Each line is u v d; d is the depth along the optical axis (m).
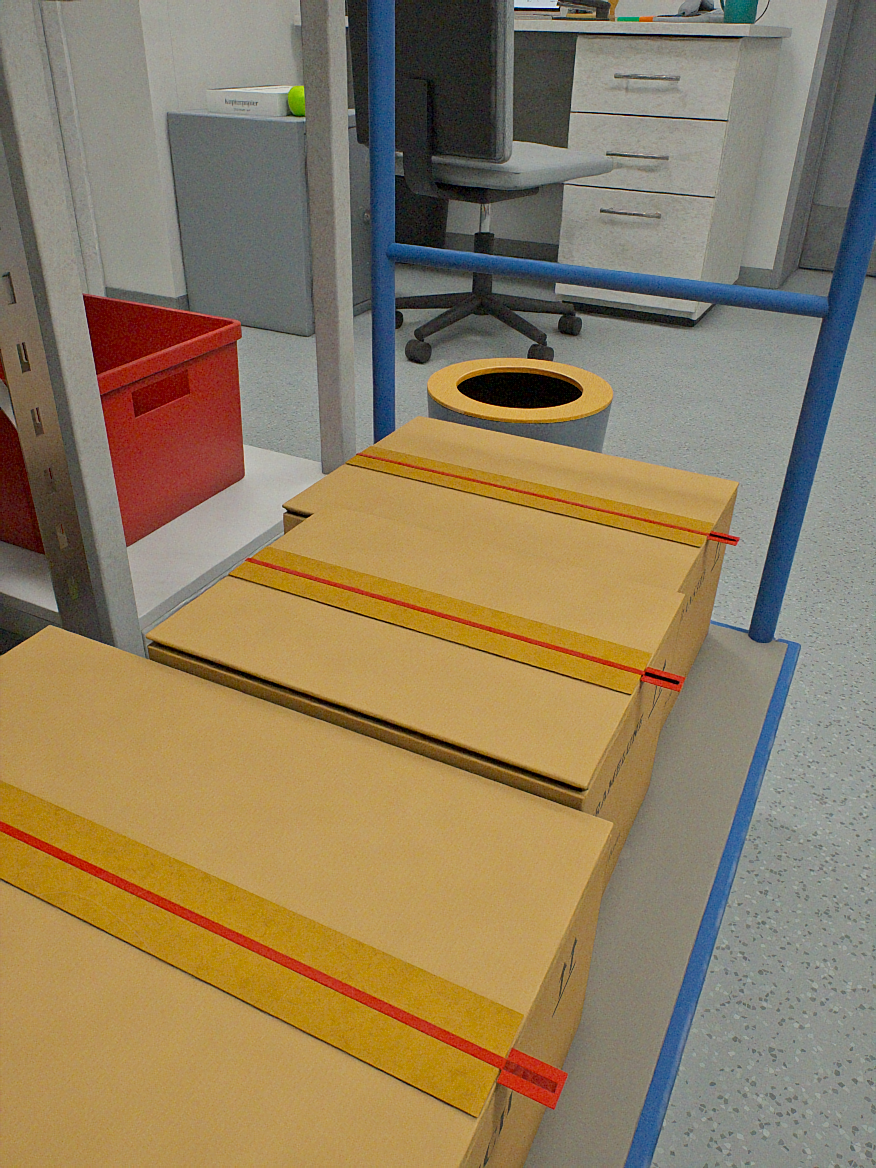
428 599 0.639
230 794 0.496
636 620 0.624
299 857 0.459
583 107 2.456
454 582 0.662
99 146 2.453
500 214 3.368
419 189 2.118
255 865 0.454
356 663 0.575
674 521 0.782
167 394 1.197
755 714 0.833
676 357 2.389
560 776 0.492
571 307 2.505
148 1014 0.385
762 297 0.787
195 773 0.509
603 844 0.471
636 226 2.533
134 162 2.426
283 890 0.442
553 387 1.352
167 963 0.406
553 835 0.475
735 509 1.628
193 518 1.094
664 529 0.769
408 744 0.533
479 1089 0.359
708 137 2.355
